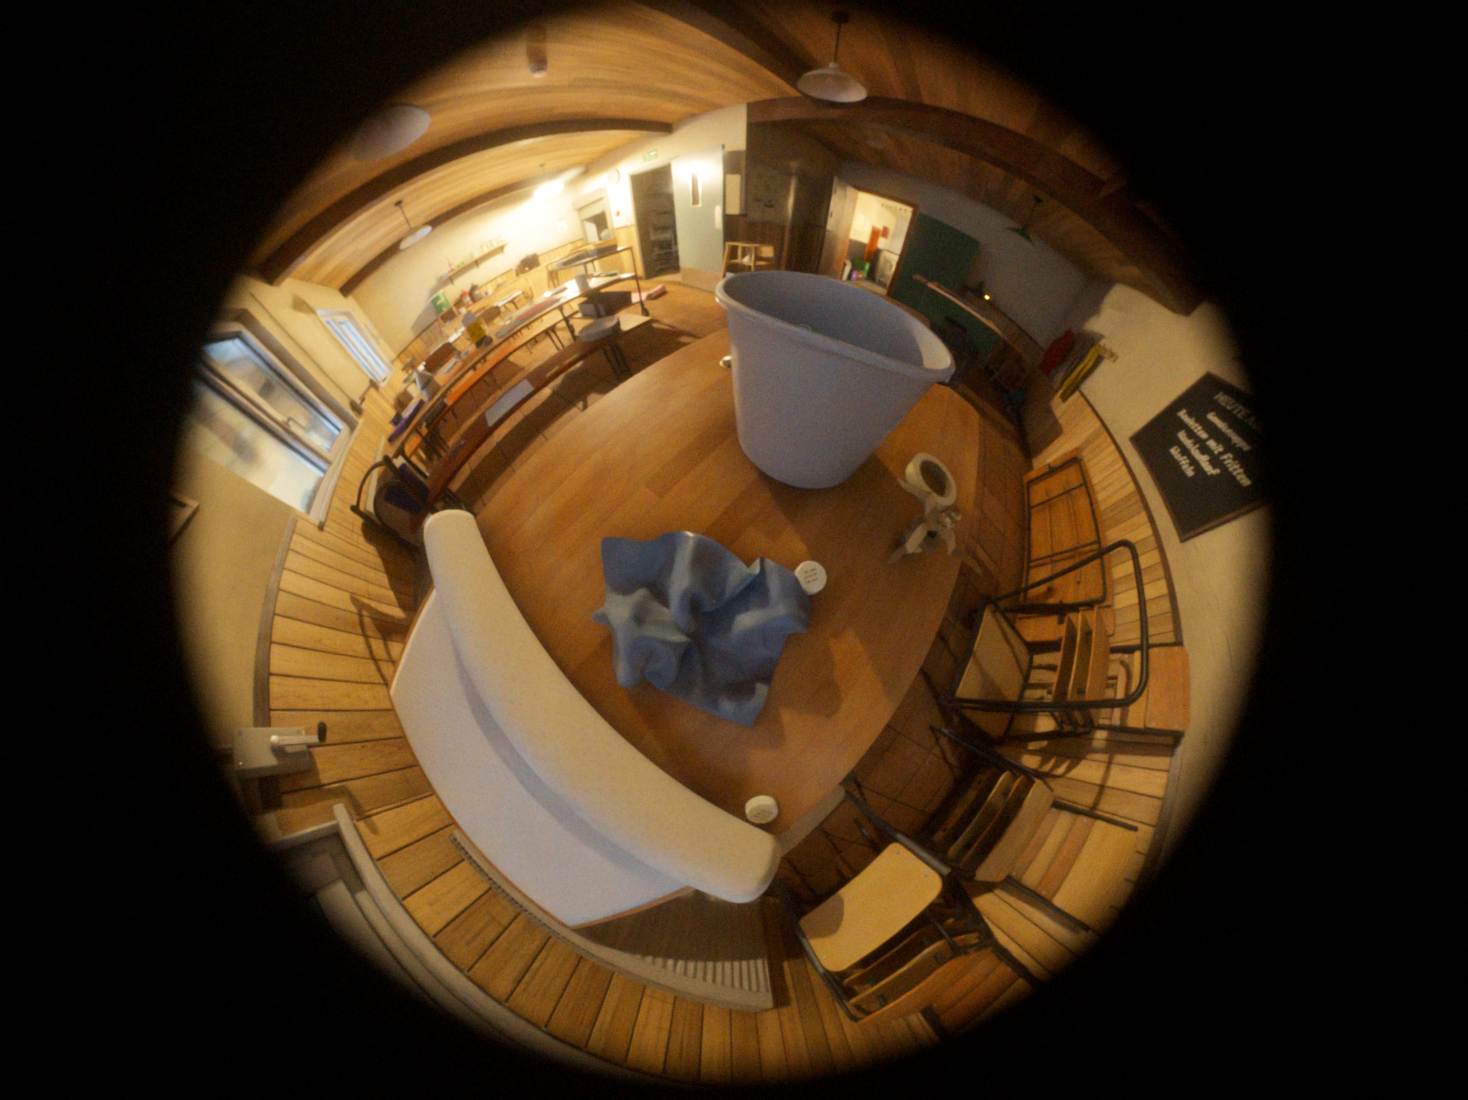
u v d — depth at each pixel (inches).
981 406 66.69
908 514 14.24
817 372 7.08
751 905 11.02
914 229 42.27
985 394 72.12
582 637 11.80
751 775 9.23
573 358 40.13
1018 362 62.00
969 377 76.20
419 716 7.97
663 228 84.08
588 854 6.18
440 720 8.43
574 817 7.46
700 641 11.63
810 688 10.89
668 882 5.68
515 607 11.29
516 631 9.87
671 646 9.95
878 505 14.45
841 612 12.22
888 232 101.00
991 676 27.12
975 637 30.94
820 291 10.05
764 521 14.07
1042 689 19.09
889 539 13.63
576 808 5.46
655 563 12.82
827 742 9.74
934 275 59.44
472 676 7.27
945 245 38.69
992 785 10.87
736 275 8.30
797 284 9.86
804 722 10.25
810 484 14.01
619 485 15.03
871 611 12.17
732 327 8.11
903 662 11.02
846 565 13.12
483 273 56.60
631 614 10.32
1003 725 22.13
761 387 9.31
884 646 11.44
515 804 7.03
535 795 7.71
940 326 83.37
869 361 5.60
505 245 51.28
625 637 9.63
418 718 7.85
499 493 15.20
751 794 8.77
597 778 6.52
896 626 11.78
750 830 6.90
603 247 46.22
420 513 27.88
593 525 14.09
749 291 9.59
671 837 5.45
